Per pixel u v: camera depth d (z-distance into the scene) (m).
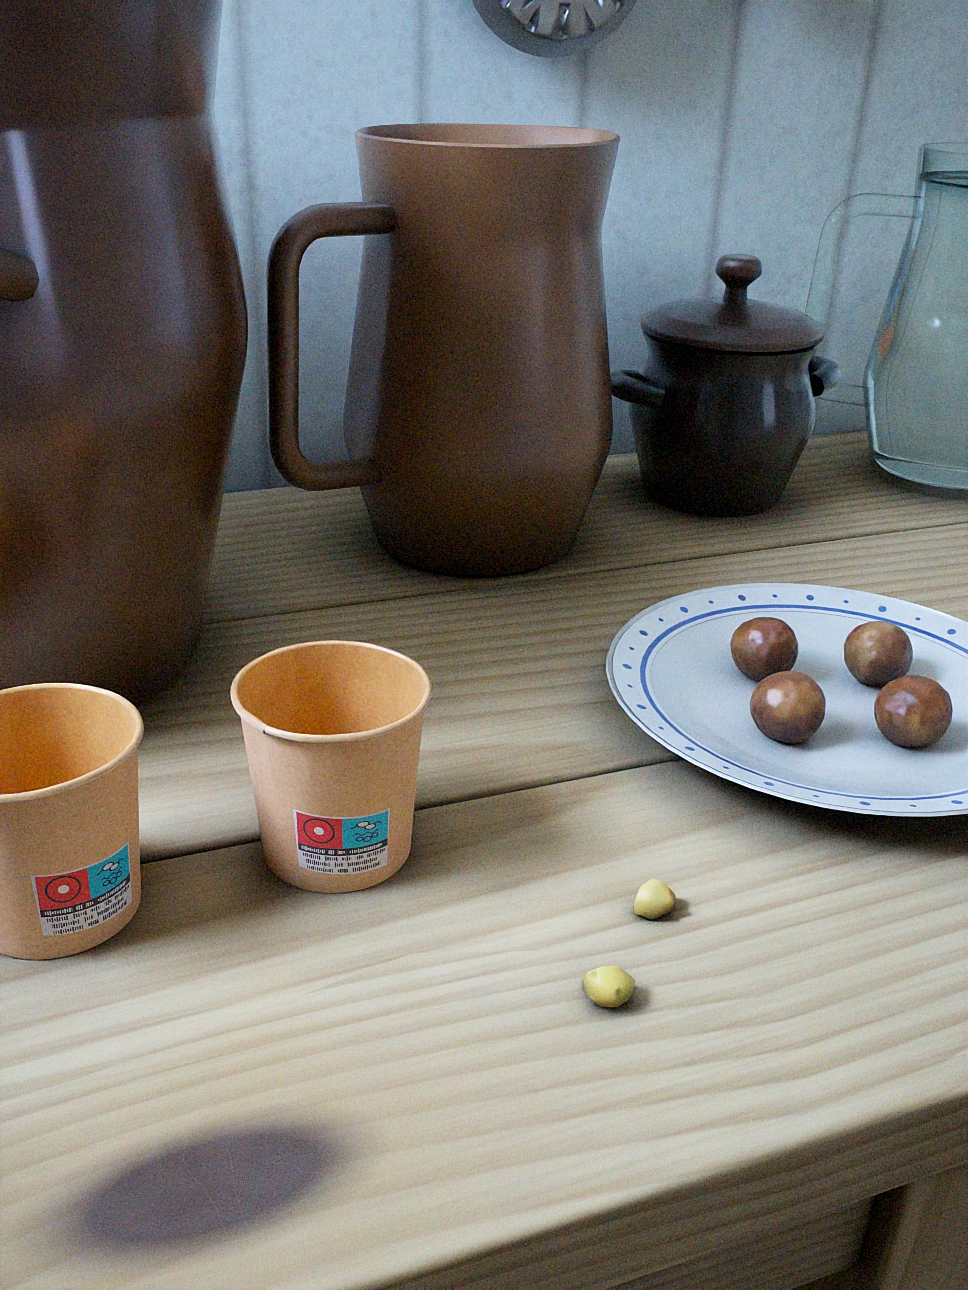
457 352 0.521
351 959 0.343
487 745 0.447
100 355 0.363
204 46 0.384
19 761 0.363
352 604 0.557
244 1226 0.266
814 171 0.725
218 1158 0.282
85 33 0.330
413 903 0.365
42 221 0.340
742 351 0.610
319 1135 0.288
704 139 0.690
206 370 0.406
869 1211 0.396
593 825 0.404
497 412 0.529
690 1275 0.375
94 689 0.355
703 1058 0.313
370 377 0.548
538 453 0.541
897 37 0.704
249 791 0.417
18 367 0.347
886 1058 0.315
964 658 0.491
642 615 0.508
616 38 0.646
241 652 0.508
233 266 0.426
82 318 0.356
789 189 0.724
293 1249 0.261
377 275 0.532
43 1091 0.298
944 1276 0.416
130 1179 0.276
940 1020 0.327
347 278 0.654
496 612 0.550
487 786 0.423
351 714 0.397
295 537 0.624
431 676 0.494
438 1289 0.264
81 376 0.361
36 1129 0.288
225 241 0.416
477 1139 0.288
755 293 0.749
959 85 0.733
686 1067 0.310
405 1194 0.274
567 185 0.502
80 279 0.353
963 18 0.713
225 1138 0.287
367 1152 0.284
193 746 0.441
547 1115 0.295
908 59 0.713
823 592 0.535
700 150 0.693
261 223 0.625
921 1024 0.326
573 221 0.514
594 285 0.540
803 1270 0.399
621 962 0.345
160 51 0.357
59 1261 0.257
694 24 0.658
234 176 0.610
